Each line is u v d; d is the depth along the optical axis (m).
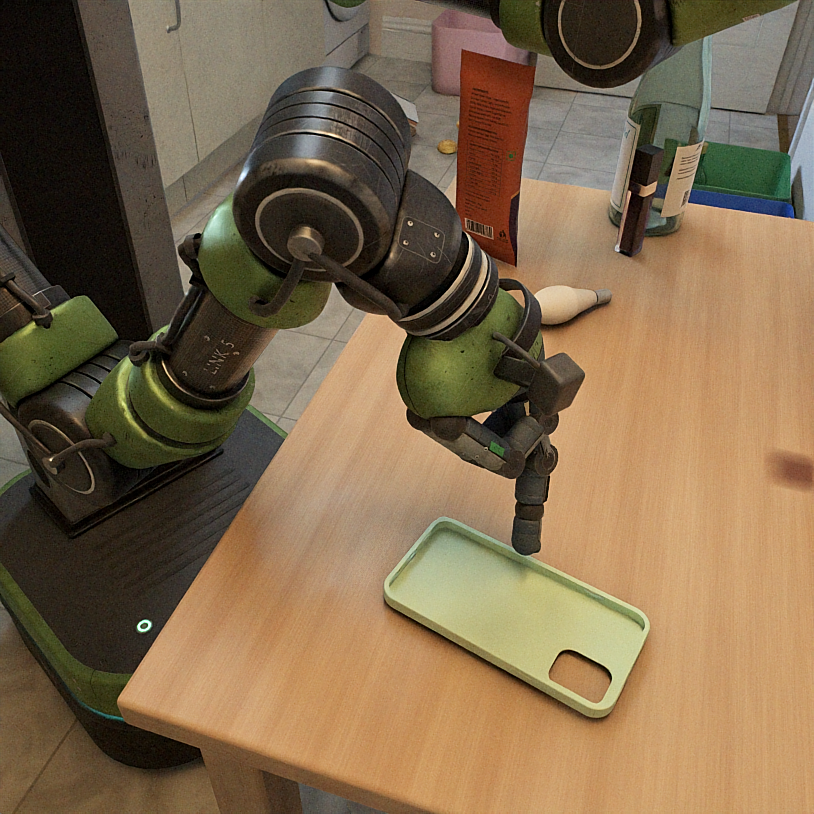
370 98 0.359
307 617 0.494
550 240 0.859
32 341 0.575
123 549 1.154
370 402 0.651
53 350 0.586
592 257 0.833
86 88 0.882
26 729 1.216
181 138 2.290
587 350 0.709
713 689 0.462
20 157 0.868
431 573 0.514
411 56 3.619
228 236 0.386
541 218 0.896
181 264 2.251
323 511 0.561
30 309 0.583
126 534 1.176
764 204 2.019
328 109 0.346
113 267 1.013
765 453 0.612
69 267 0.970
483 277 0.406
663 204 0.840
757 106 3.164
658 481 0.588
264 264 0.381
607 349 0.711
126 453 0.558
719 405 0.655
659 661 0.475
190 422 0.506
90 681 1.001
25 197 0.892
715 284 0.796
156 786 1.154
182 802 1.138
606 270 0.813
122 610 1.076
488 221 0.787
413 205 0.392
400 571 0.513
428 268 0.377
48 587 1.102
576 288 0.787
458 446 0.435
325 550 0.534
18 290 0.575
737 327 0.740
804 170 2.146
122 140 0.941
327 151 0.332
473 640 0.467
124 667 1.012
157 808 1.131
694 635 0.489
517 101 0.702
